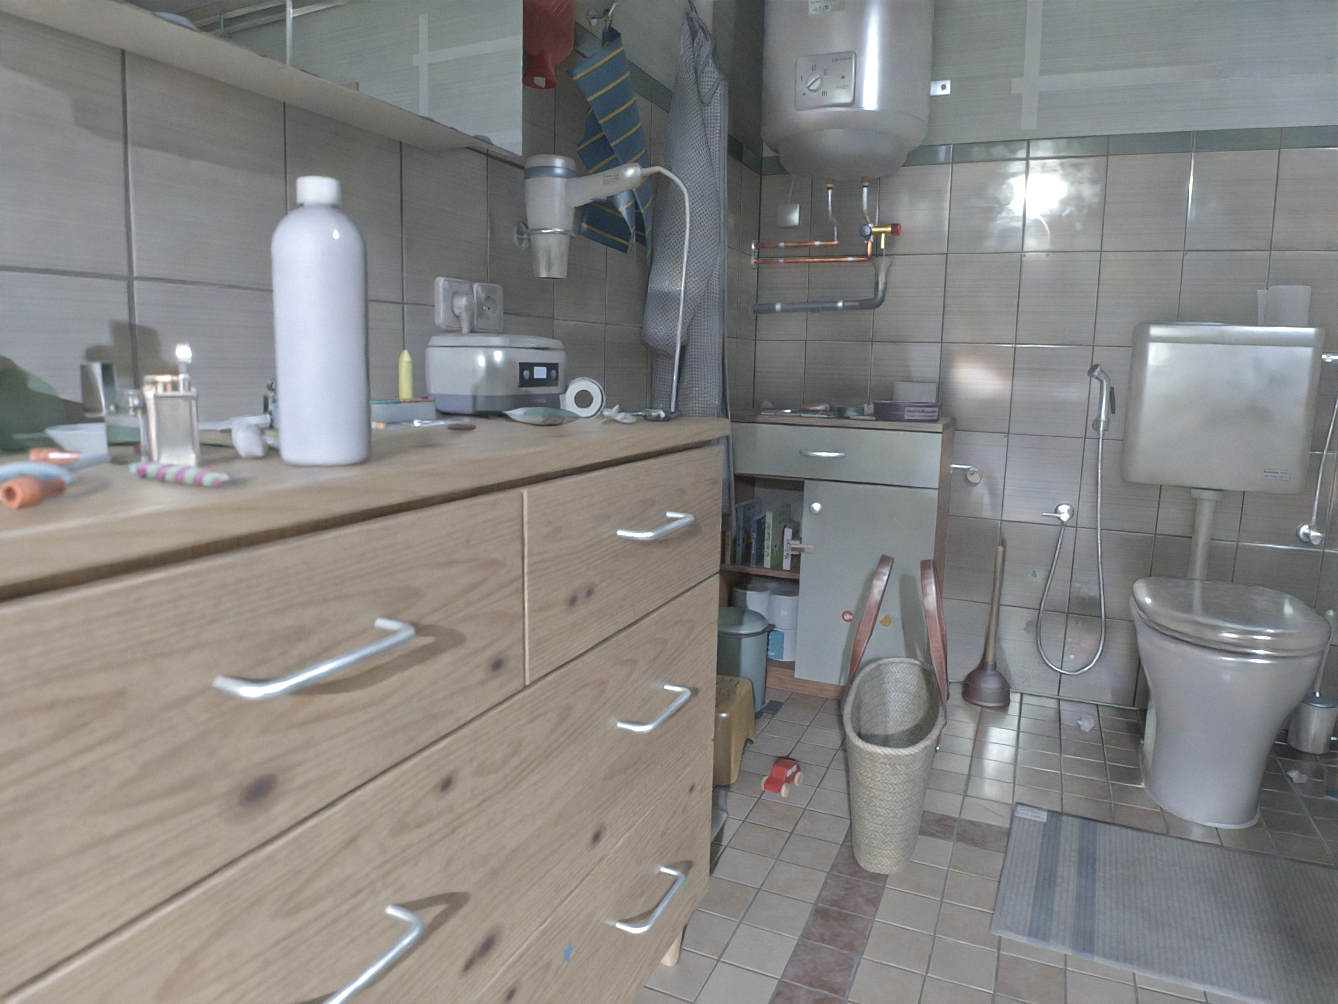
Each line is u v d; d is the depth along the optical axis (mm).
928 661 2271
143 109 811
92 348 791
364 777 576
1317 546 2064
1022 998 1214
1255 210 2023
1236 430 1986
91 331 788
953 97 2281
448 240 1261
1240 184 2028
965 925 1385
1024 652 2408
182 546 432
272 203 967
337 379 566
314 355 558
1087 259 2201
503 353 1085
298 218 549
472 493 695
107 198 789
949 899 1456
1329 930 1340
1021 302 2285
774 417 2266
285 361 561
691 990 1230
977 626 2454
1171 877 1506
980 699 2315
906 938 1352
